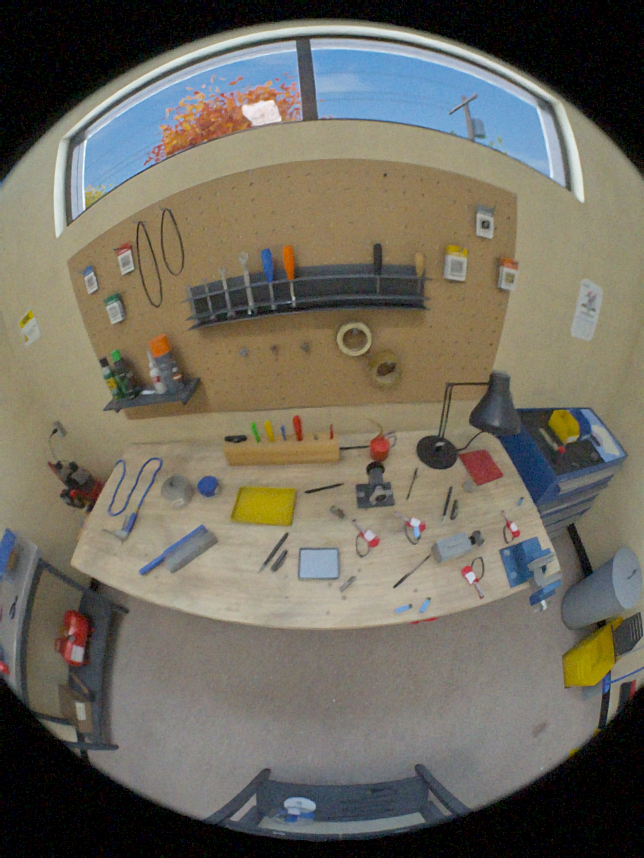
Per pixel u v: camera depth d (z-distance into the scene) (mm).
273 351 777
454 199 436
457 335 725
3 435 564
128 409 912
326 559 635
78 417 958
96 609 883
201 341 739
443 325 707
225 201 455
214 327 711
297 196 466
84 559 566
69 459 1165
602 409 919
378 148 368
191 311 668
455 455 859
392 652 989
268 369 819
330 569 613
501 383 457
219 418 984
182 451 995
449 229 503
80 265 465
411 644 1007
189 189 408
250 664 957
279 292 649
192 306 627
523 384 858
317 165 403
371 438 986
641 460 611
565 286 545
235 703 748
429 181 411
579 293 541
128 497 795
